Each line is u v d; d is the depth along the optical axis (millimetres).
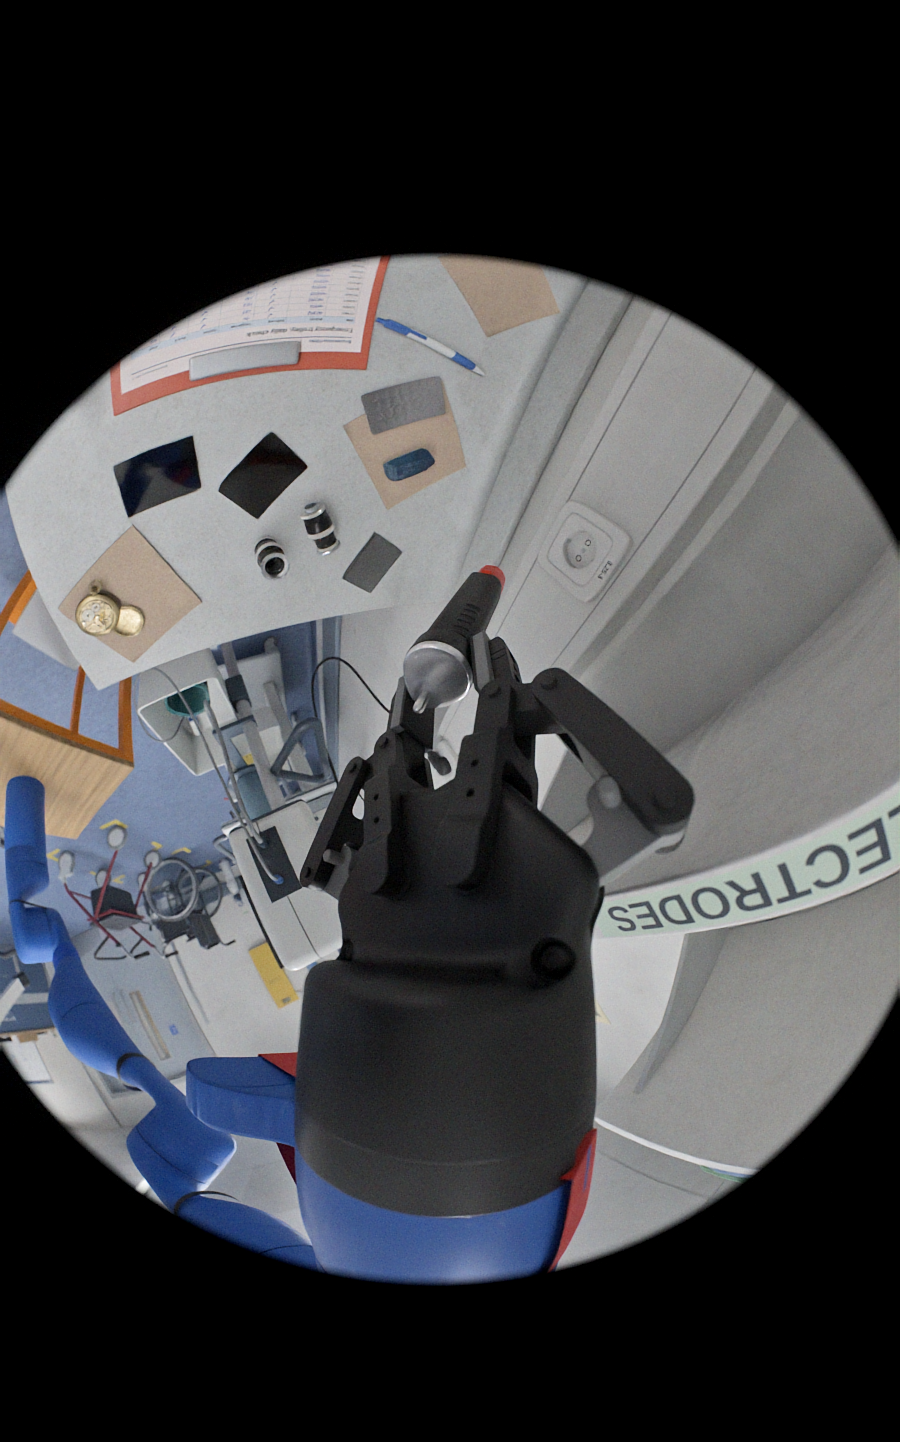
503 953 57
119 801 1359
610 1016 542
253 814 706
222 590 269
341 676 1204
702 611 218
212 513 193
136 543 162
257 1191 532
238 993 2396
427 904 75
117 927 1407
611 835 62
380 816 94
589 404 176
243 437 146
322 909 387
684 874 67
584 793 307
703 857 66
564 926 54
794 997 115
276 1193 544
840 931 113
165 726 551
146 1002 2064
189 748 681
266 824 421
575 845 63
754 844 50
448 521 349
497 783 77
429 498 305
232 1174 650
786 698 101
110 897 1330
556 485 271
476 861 64
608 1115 154
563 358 140
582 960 51
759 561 148
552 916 56
